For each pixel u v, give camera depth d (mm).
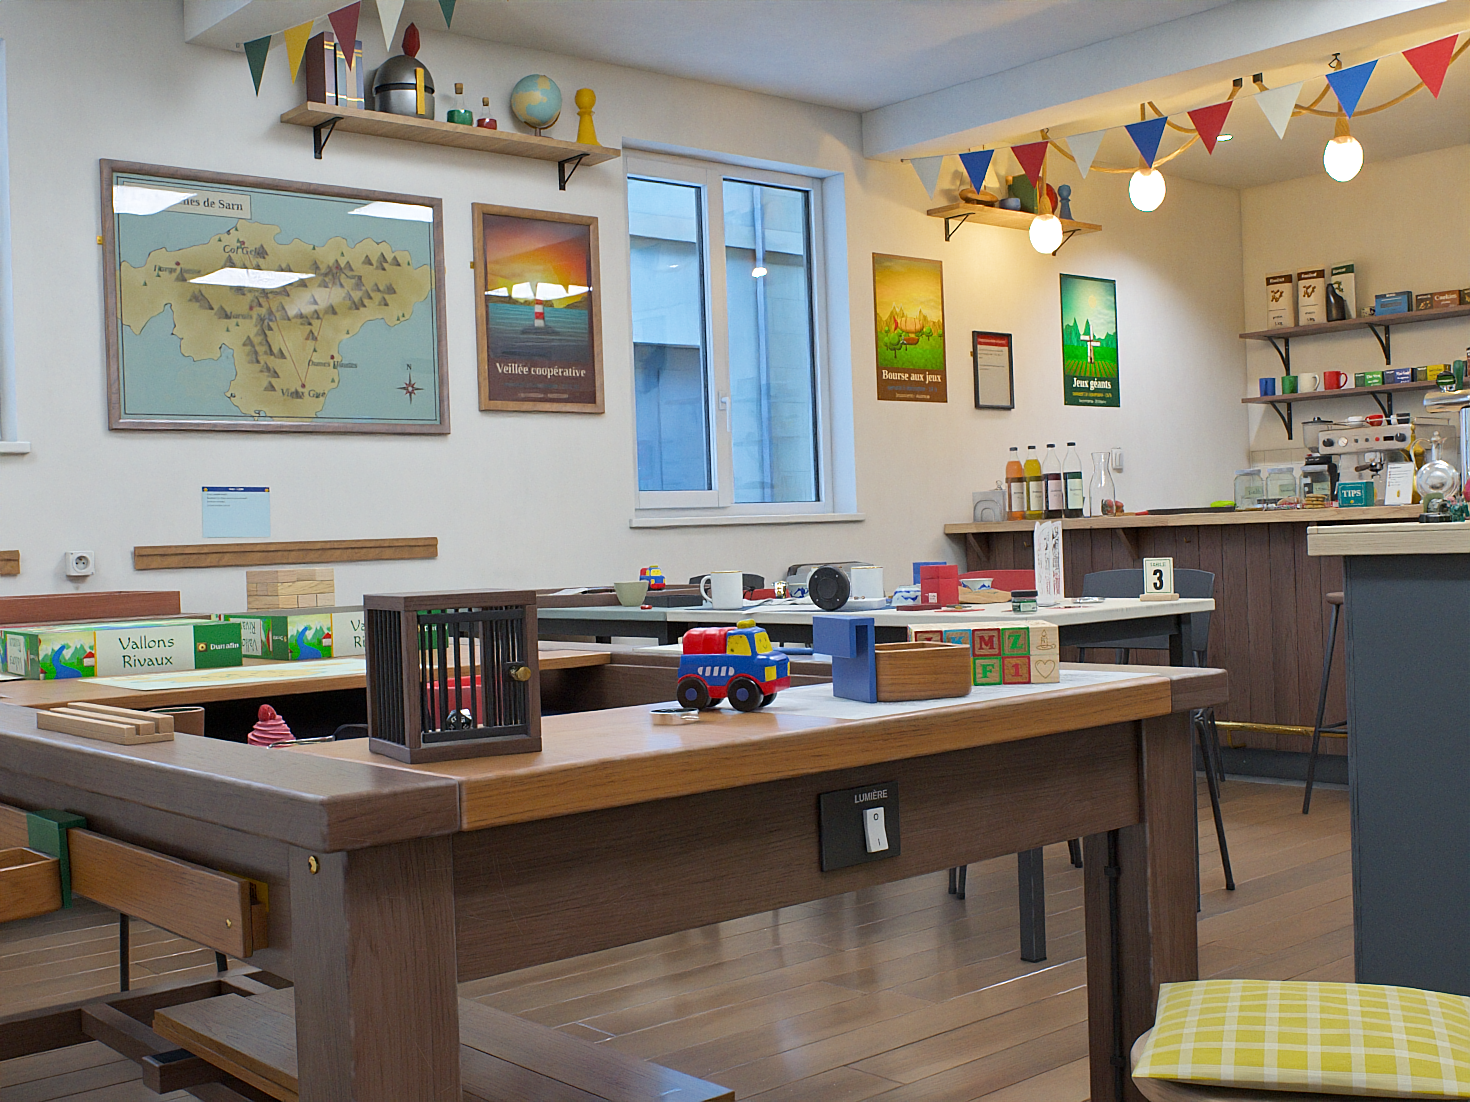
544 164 5613
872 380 6631
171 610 4287
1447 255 7604
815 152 6449
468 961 1241
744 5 5216
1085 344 7540
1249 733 5960
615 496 5783
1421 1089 1297
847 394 6574
